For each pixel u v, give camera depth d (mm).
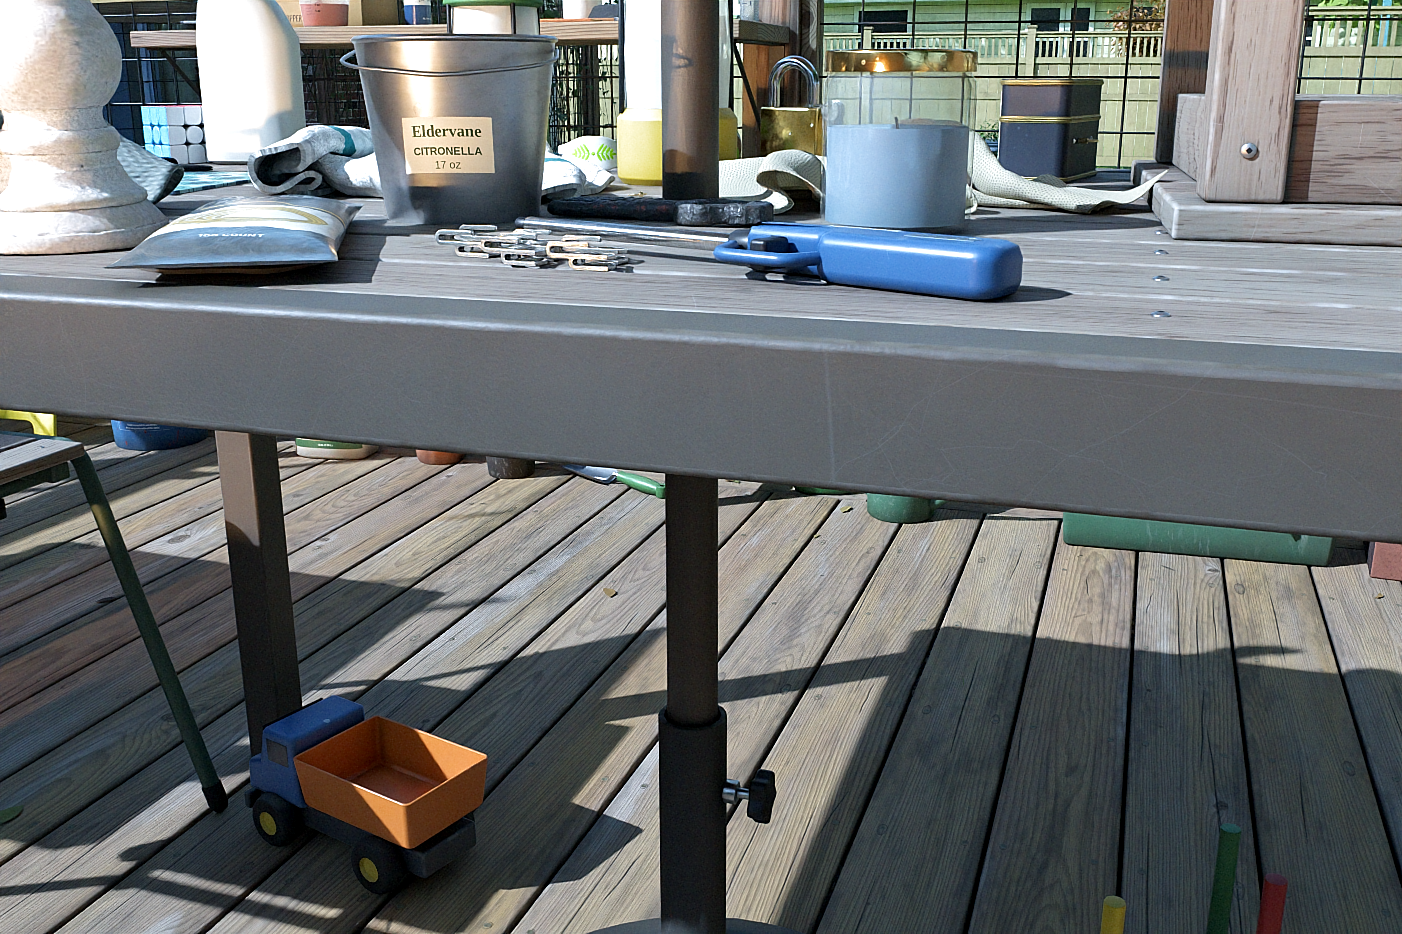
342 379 473
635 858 1440
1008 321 449
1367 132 661
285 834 1435
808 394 418
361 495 2700
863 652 1958
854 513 2584
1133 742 1688
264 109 1274
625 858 1440
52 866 1421
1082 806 1540
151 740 1696
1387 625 2047
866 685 1851
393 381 466
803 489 2697
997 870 1415
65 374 514
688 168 857
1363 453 370
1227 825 1186
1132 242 674
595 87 8434
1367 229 651
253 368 484
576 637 2012
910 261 497
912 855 1445
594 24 2359
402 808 1312
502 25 1182
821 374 415
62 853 1446
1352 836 1476
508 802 1553
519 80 737
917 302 487
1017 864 1426
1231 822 1504
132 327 497
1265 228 663
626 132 1020
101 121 655
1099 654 1948
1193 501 389
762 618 2082
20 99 623
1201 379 379
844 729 1726
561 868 1422
